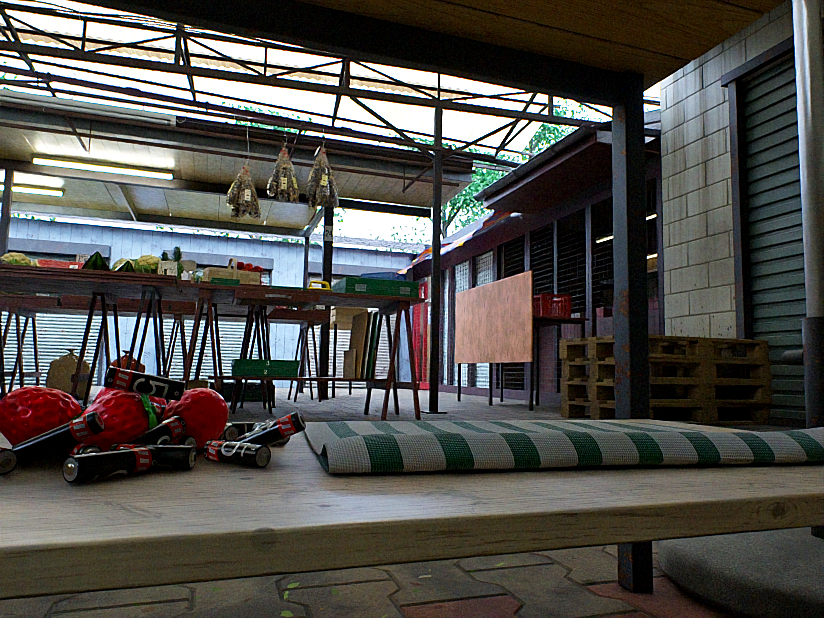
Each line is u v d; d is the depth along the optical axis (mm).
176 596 784
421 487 313
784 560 781
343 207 6658
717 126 4507
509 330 5416
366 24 779
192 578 214
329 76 5128
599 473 369
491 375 5797
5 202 5559
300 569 227
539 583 864
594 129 4847
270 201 6845
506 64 845
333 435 508
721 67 4499
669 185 4960
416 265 11167
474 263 8744
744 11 756
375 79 5150
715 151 4515
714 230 4485
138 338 9653
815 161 904
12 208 7027
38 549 200
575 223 7925
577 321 5256
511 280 5428
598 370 4001
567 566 941
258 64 4909
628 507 279
